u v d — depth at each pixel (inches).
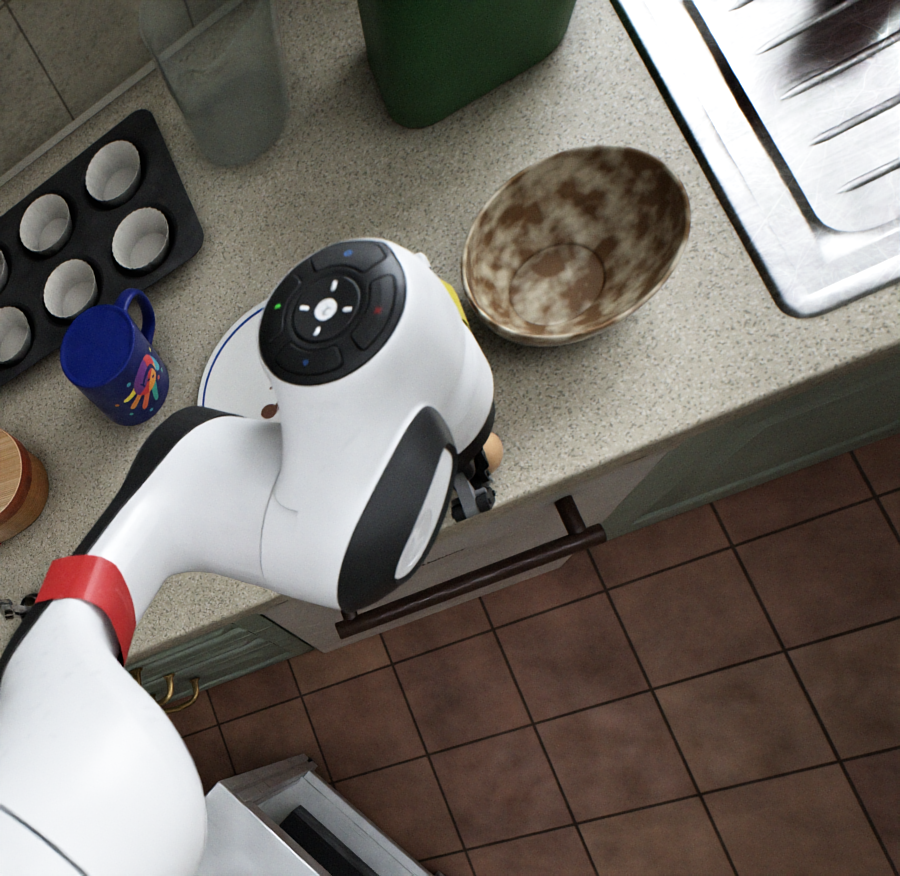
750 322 21.61
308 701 61.23
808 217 21.10
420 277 12.47
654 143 22.81
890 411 35.53
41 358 31.03
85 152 30.50
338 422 13.24
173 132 29.95
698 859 49.63
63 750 10.76
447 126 25.43
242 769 63.42
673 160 22.58
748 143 21.73
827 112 21.17
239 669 53.86
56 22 27.68
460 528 25.72
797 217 21.17
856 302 20.61
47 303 30.95
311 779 55.63
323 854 50.83
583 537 29.69
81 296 31.34
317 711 60.88
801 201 21.22
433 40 22.03
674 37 22.62
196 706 65.46
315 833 51.12
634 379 22.78
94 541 15.65
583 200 22.55
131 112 30.84
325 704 60.63
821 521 47.61
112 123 31.21
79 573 14.89
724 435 29.93
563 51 23.99
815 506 47.77
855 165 20.85
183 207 28.47
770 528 48.70
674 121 22.61
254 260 28.24
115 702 11.45
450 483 15.17
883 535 46.30
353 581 14.60
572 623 53.32
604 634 52.45
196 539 16.52
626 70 23.21
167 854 10.66
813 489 47.84
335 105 27.14
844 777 46.63
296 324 13.09
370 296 12.35
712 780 49.48
